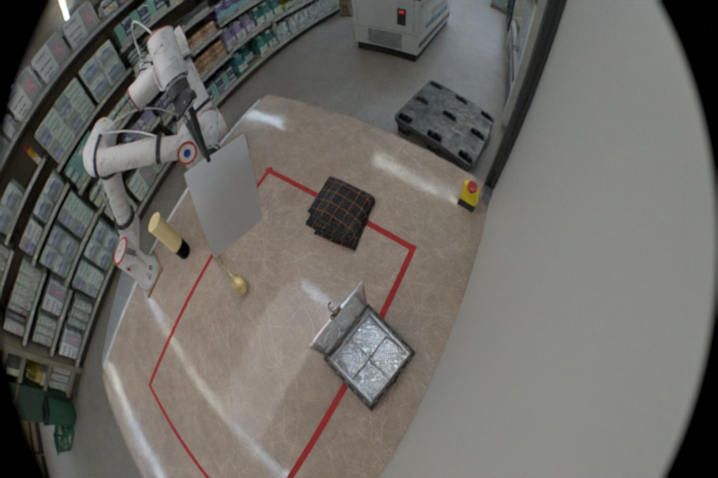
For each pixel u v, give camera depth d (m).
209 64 2.183
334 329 0.531
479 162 1.889
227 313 0.730
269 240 0.825
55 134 0.713
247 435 0.567
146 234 1.951
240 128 1.113
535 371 0.165
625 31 0.069
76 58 0.701
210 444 0.545
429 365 0.625
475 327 0.439
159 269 0.812
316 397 0.615
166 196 2.126
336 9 3.573
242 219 0.706
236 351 0.678
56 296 0.970
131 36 1.097
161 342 0.691
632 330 0.062
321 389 0.624
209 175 0.528
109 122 0.445
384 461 0.524
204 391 0.621
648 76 0.053
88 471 0.758
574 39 0.195
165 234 0.680
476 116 1.920
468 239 0.763
